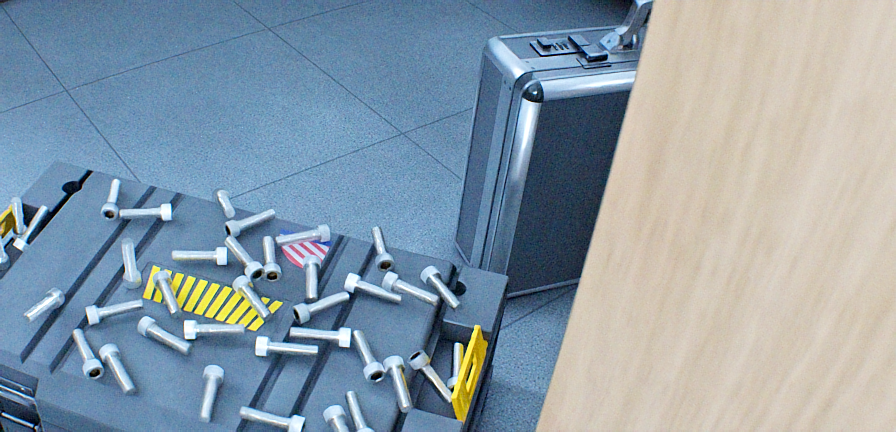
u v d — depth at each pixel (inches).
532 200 43.70
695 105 15.55
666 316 17.86
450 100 62.11
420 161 56.47
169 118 57.40
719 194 15.84
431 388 35.35
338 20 69.30
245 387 32.80
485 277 38.87
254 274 36.69
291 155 55.65
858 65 12.90
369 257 39.09
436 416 32.91
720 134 15.37
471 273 38.97
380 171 55.30
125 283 35.82
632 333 18.76
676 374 18.21
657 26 15.53
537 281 47.64
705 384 17.69
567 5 75.33
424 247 50.47
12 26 64.88
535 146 41.58
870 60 12.71
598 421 20.61
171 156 54.40
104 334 33.88
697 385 17.86
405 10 71.58
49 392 32.14
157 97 59.10
